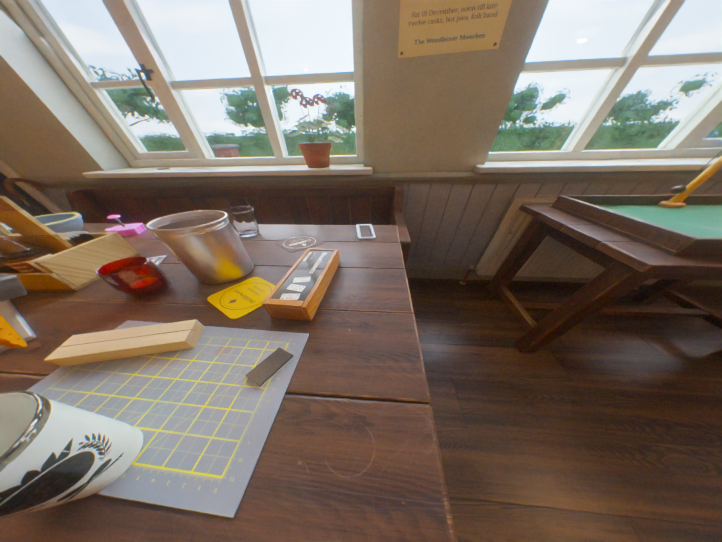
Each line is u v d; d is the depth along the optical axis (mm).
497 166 854
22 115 901
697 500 558
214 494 158
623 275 563
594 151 960
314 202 1058
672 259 482
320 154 903
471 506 558
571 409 749
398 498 156
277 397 217
